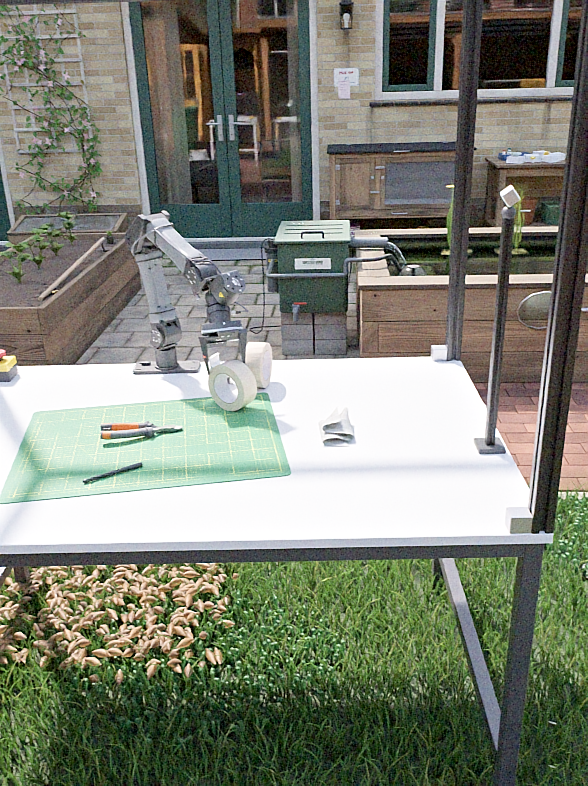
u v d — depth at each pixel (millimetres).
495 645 2229
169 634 2255
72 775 1886
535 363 4051
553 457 1319
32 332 4122
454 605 2116
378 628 2296
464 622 2043
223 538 1391
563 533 2723
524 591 1440
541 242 5074
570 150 1134
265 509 1478
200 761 1831
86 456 1696
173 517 1461
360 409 1894
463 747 1820
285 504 1493
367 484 1556
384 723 2005
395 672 2096
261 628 2283
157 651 2264
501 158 6588
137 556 1412
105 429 1773
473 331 3997
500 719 1615
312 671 2163
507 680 1548
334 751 1866
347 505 1484
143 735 1907
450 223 4861
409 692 2076
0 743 1982
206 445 1730
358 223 6813
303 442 1736
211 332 1862
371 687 2125
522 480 1554
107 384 2089
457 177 1978
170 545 1390
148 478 1597
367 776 1861
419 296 3935
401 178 6413
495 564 2556
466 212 2013
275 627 2299
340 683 2107
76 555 1412
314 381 2069
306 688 2128
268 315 5330
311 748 1936
